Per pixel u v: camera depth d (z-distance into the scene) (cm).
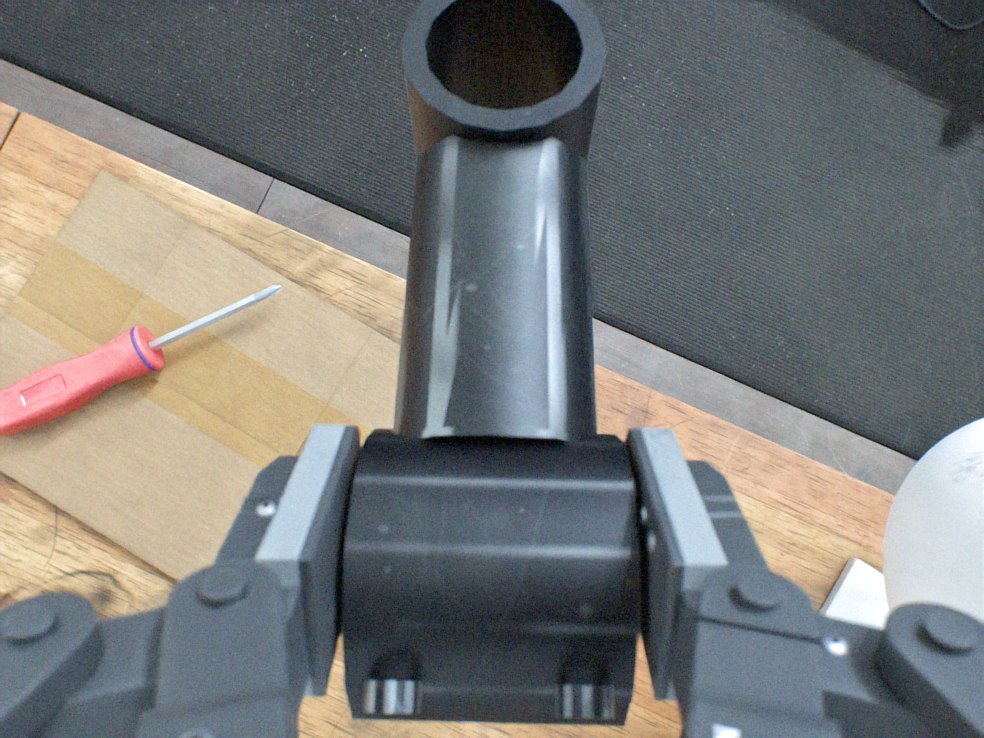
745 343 130.2
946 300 131.6
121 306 44.4
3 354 44.0
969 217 133.2
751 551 10.5
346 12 135.2
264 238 45.4
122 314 44.3
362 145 132.7
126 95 132.9
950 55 136.3
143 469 43.4
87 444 43.5
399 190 132.0
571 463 12.0
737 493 44.3
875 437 129.3
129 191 45.1
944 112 135.2
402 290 45.2
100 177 45.2
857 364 130.2
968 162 134.3
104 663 8.6
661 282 131.1
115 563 43.3
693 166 133.3
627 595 10.9
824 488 44.5
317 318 44.5
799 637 8.3
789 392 129.6
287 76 133.7
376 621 10.9
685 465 11.7
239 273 44.7
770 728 6.7
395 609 10.9
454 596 10.9
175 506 43.3
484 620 10.9
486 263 13.3
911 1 137.3
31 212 45.3
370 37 134.7
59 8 134.4
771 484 44.4
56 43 133.7
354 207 131.9
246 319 44.4
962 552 23.0
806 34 136.2
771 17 136.4
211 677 7.8
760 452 44.6
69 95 133.2
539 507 11.4
